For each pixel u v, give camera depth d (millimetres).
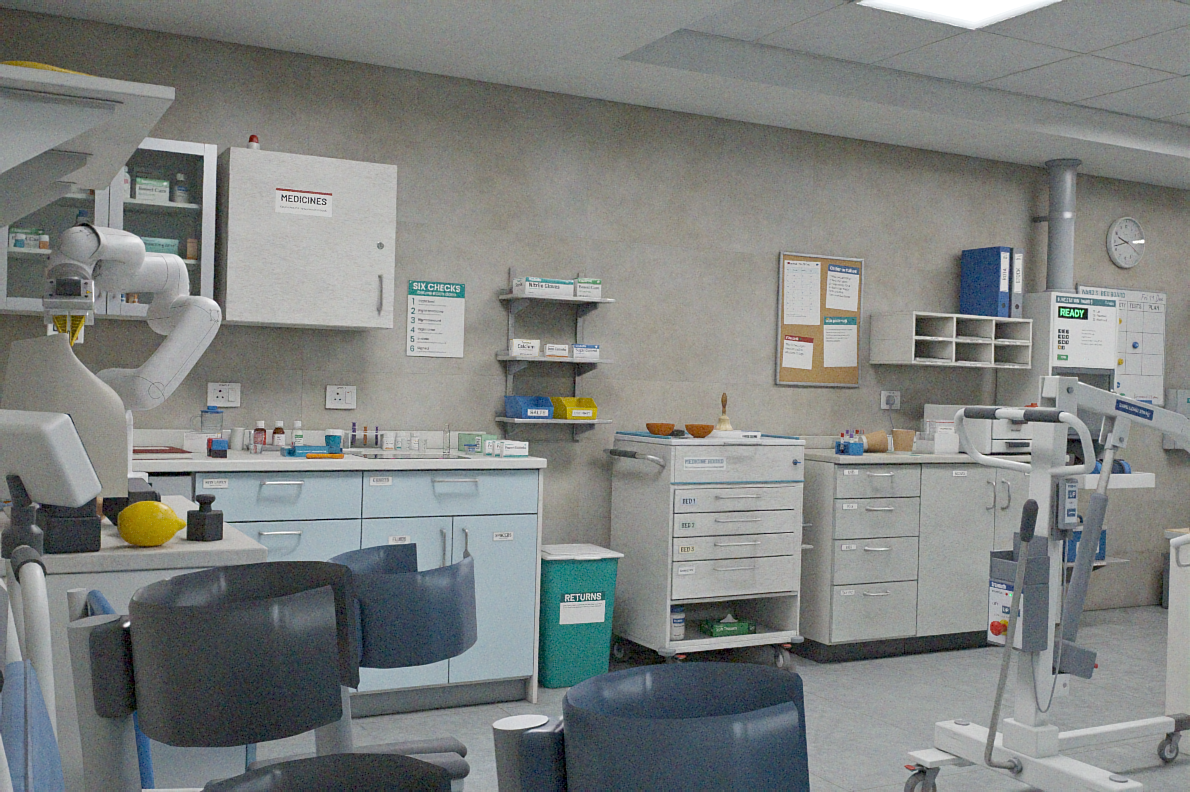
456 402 4820
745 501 4814
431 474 4159
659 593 4700
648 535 4782
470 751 3777
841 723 4214
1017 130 5469
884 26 4462
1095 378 6233
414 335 4725
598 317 5114
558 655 4577
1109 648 5603
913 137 5683
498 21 4034
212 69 4353
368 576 717
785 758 418
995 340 5804
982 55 4808
